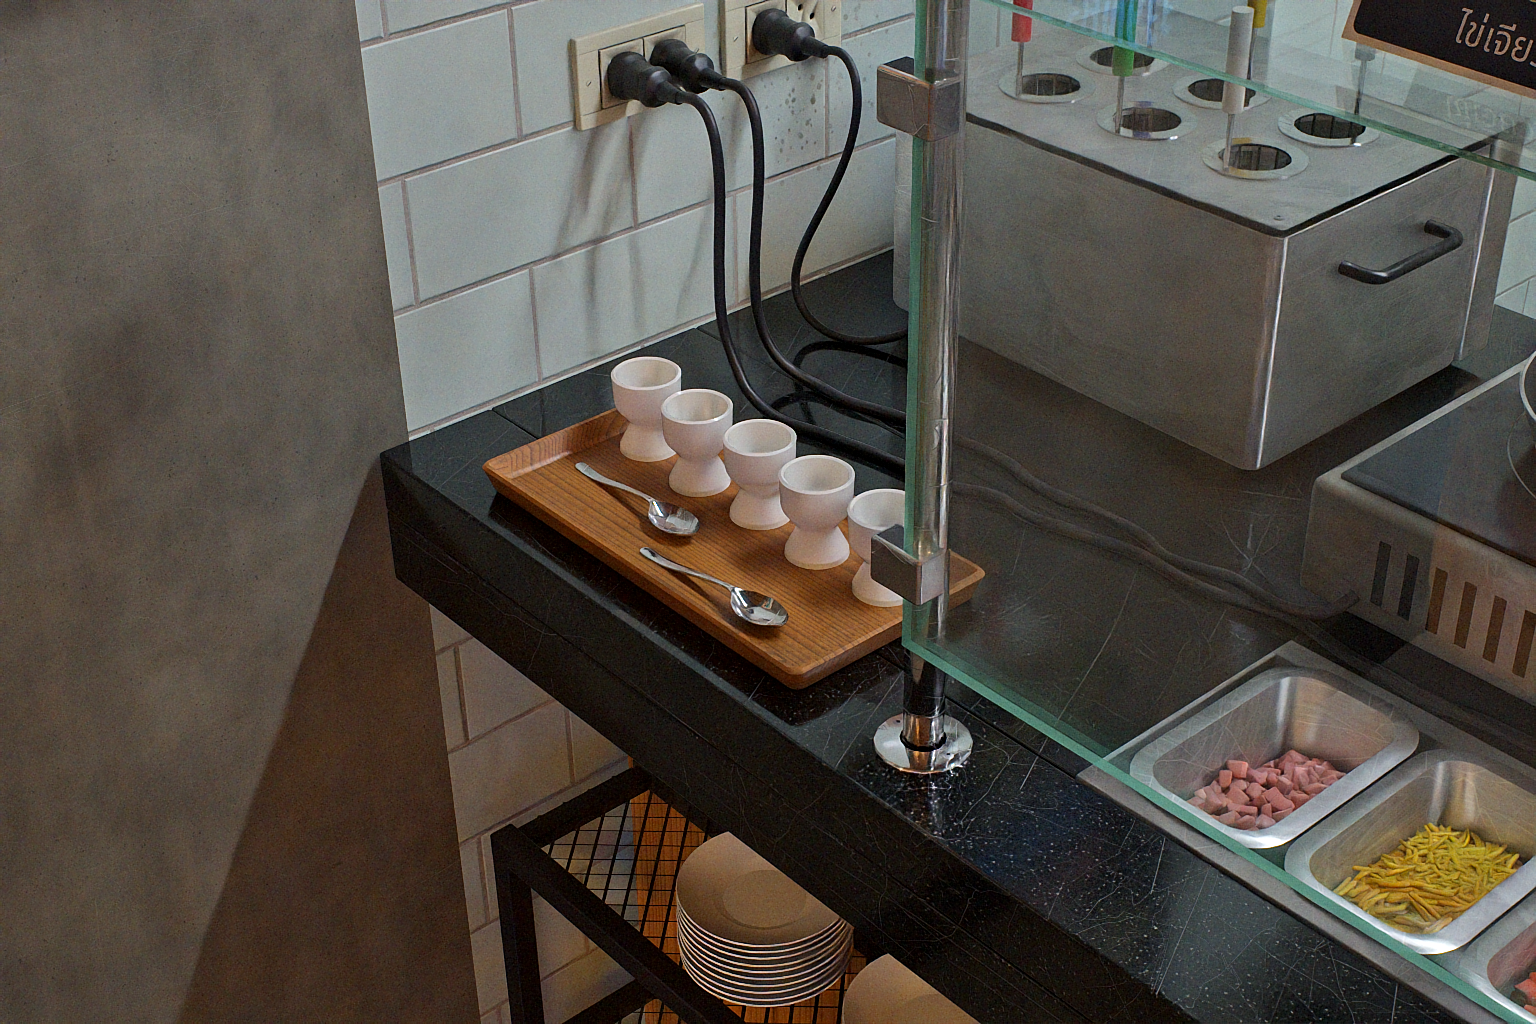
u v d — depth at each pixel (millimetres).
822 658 1280
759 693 1288
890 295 1751
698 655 1322
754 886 1555
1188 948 1095
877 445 1541
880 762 1229
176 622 1493
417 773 1711
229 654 1535
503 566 1455
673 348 1676
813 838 1268
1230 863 1147
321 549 1553
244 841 1617
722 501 1463
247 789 1598
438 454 1540
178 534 1464
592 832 1885
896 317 1716
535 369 1621
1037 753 1235
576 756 1830
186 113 1340
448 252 1522
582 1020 1869
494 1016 1897
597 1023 1866
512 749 1773
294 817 1641
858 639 1297
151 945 1597
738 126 1660
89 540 1419
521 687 1751
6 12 1238
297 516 1526
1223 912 1117
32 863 1494
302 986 1721
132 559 1447
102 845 1528
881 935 1249
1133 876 1142
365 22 1400
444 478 1511
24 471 1366
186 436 1437
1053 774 1217
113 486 1414
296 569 1545
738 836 1339
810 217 1755
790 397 1605
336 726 1632
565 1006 1959
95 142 1307
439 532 1514
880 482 1496
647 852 1876
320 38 1383
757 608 1345
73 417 1374
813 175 1738
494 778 1773
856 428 1562
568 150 1557
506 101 1502
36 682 1436
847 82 1721
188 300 1396
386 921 1755
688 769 1357
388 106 1438
